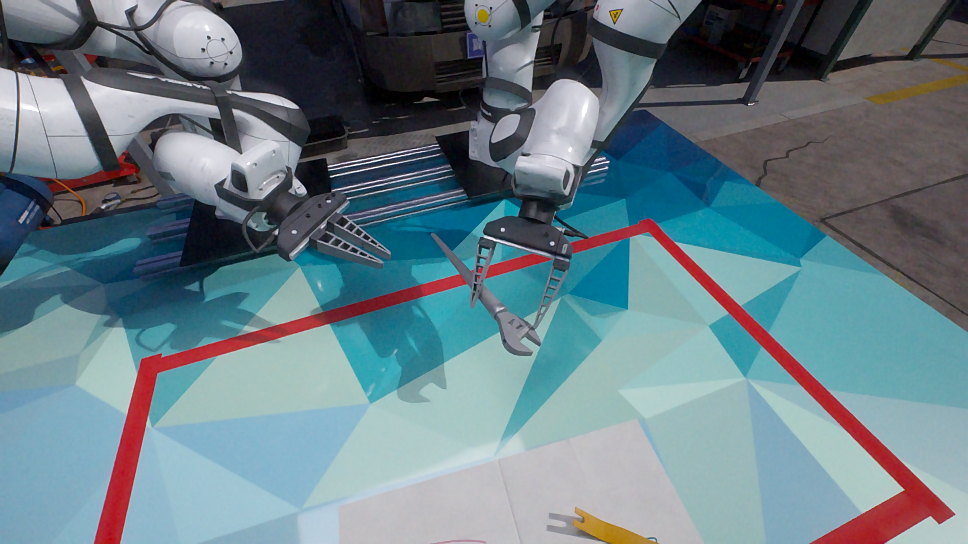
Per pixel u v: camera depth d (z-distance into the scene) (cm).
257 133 57.6
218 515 48.8
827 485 50.0
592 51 360.3
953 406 56.8
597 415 56.7
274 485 51.0
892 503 48.6
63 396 59.9
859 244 182.2
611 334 66.0
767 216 86.3
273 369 62.5
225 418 57.2
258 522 48.2
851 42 296.4
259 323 68.7
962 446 53.0
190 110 51.0
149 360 64.0
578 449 53.5
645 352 63.6
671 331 66.3
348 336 66.6
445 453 53.4
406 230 85.0
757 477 50.8
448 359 63.3
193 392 60.1
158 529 47.9
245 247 76.8
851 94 290.7
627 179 96.7
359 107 288.4
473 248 80.8
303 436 55.3
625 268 76.3
